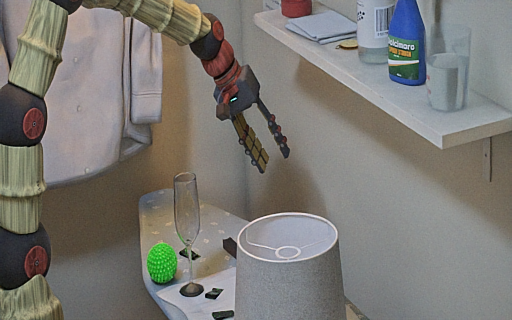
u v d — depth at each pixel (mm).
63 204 3541
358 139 3092
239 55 3670
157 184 3647
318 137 3289
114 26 3284
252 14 3561
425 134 2465
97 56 3298
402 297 3000
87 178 3339
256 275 2708
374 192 3055
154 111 3378
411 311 2970
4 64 3174
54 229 3545
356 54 2826
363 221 3126
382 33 2738
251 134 3113
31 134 2655
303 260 2683
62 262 3576
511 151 2517
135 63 3335
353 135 3112
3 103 2645
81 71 3290
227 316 2956
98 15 3282
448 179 2744
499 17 2492
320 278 2707
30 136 2654
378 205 3045
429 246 2855
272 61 3483
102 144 3336
